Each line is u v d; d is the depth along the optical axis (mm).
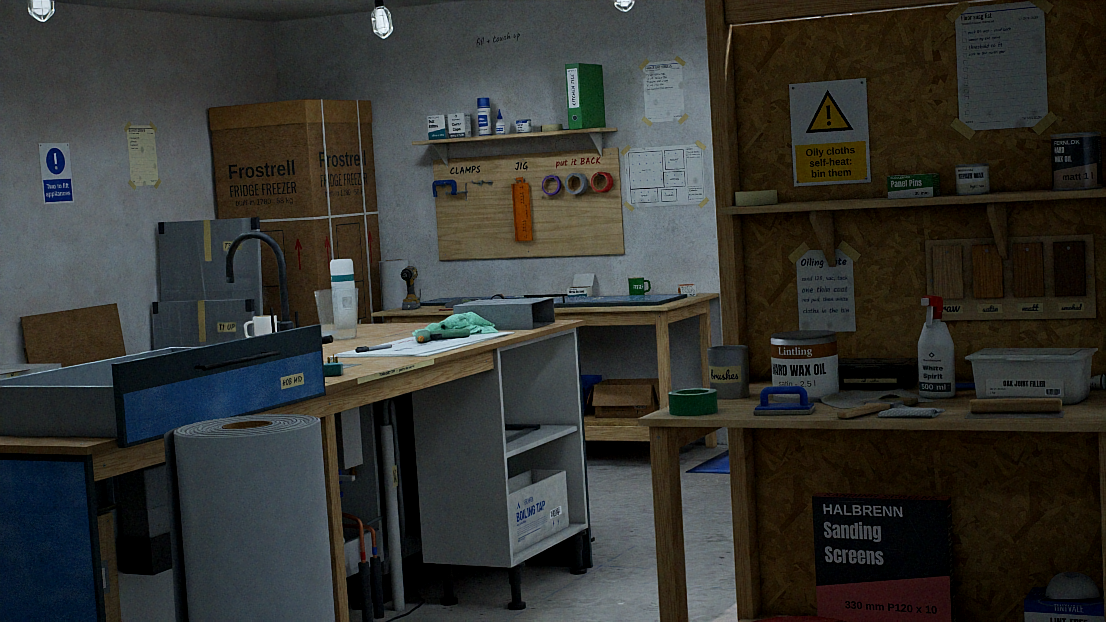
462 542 5454
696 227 8291
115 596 4363
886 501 4122
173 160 8464
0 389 3822
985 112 4024
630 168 8408
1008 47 3985
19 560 3722
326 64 9136
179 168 8506
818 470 4302
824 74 4189
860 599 4177
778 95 4247
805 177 4234
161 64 8393
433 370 4987
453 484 5446
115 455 3712
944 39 4051
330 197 8614
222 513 2855
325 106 8581
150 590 4517
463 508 5439
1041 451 4050
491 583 5808
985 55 4011
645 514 6803
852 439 4254
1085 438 4002
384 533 5605
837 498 4176
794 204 4070
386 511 5493
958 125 4055
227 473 2846
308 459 2910
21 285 7488
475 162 8777
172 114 8463
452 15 8766
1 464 3716
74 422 3735
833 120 4187
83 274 7853
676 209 8327
